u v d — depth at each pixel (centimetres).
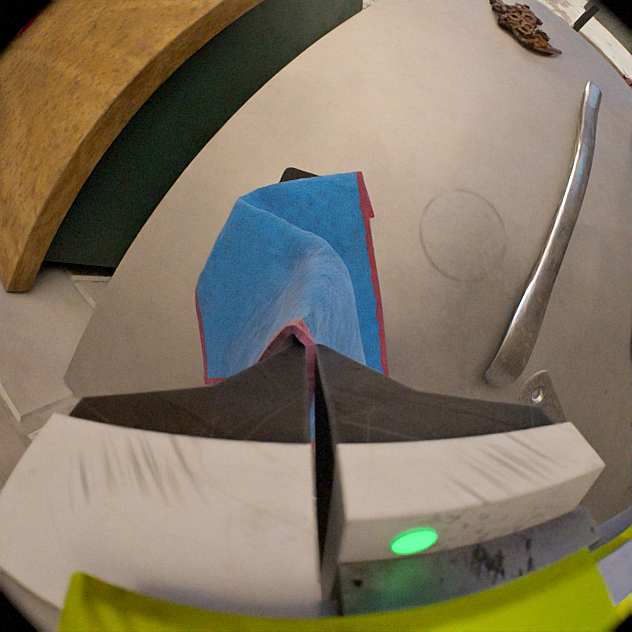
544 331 20.0
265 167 19.7
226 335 19.2
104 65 19.0
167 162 37.7
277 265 17.4
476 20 17.9
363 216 18.7
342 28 18.5
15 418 14.7
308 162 19.6
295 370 7.1
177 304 20.5
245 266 18.2
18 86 19.0
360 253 19.5
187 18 18.5
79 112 19.5
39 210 20.4
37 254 23.2
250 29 28.0
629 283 19.4
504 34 17.9
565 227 18.5
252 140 19.6
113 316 20.7
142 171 34.6
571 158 18.8
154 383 21.0
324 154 19.5
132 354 20.9
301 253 16.4
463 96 18.8
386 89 19.0
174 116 31.8
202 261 20.3
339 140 19.4
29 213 20.3
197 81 29.8
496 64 18.3
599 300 19.6
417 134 19.2
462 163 19.3
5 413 14.1
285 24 31.4
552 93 18.3
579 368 20.1
